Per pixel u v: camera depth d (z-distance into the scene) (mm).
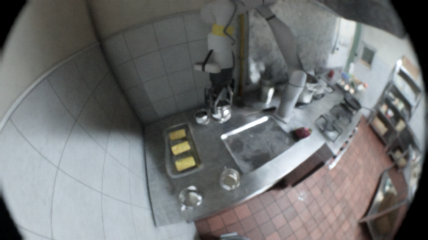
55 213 70
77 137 219
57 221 64
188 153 650
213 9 242
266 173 528
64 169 144
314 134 624
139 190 452
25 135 58
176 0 408
